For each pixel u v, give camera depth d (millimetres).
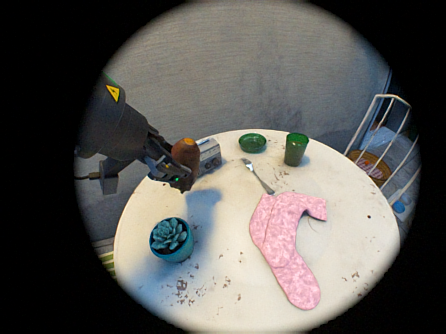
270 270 293
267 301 253
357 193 426
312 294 250
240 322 227
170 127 722
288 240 321
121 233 342
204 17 497
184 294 259
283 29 630
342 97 1066
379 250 303
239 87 736
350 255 304
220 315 235
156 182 467
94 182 708
